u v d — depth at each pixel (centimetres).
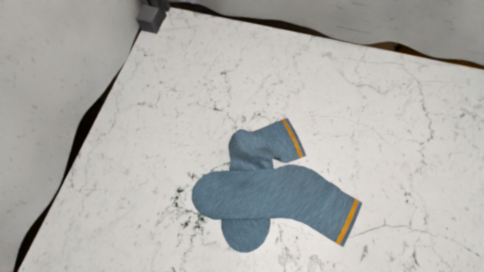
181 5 160.2
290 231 39.4
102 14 42.6
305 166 43.0
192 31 53.7
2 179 33.0
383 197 41.1
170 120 46.4
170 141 44.9
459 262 37.6
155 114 46.8
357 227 39.5
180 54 51.6
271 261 37.9
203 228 39.7
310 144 44.4
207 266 37.8
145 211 40.7
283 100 47.6
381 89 48.2
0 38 29.9
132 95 48.3
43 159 38.6
